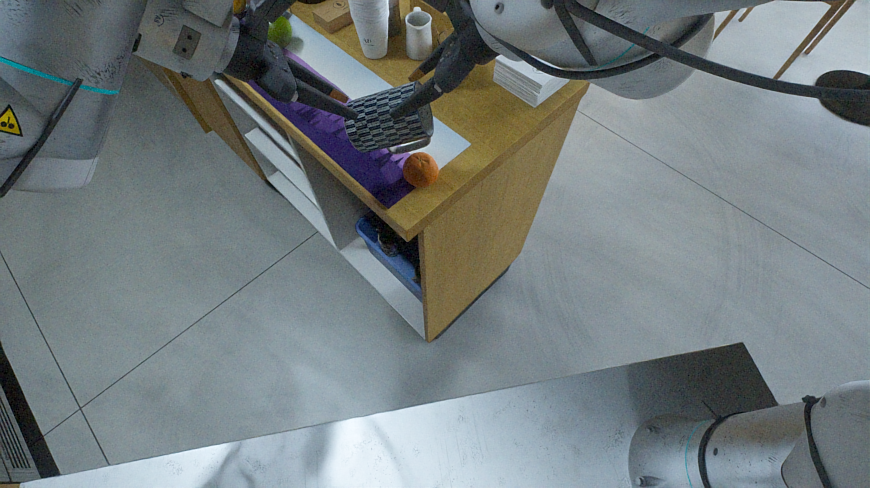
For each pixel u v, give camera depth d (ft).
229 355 4.906
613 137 6.578
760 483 1.195
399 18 3.088
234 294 5.293
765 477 1.176
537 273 5.405
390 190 2.431
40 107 0.948
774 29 7.921
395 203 2.390
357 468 1.902
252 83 2.905
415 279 4.747
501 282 5.345
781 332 4.989
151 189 6.139
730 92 7.068
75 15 0.916
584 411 2.015
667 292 5.258
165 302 5.246
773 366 4.790
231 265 5.500
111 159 6.436
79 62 0.961
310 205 5.503
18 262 5.549
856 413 0.886
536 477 1.878
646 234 5.685
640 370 2.109
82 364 4.867
